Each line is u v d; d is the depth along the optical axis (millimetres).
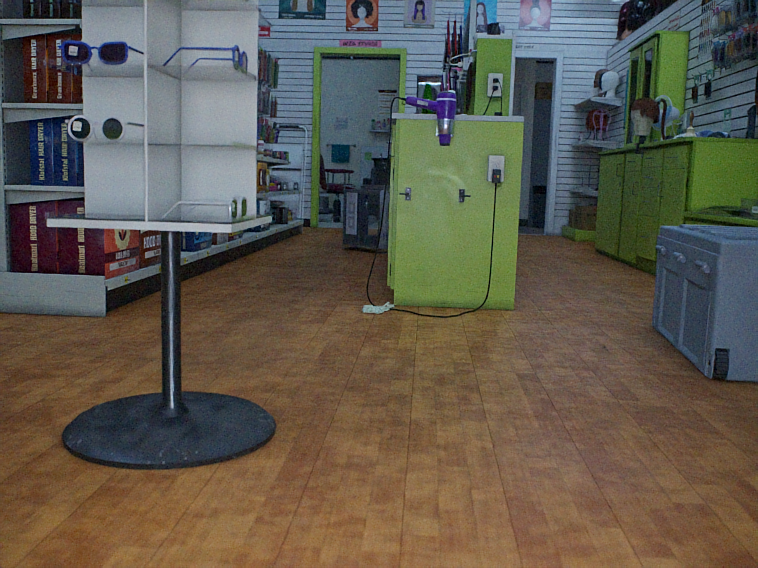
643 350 2735
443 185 3478
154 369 2264
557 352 2663
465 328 3053
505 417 1903
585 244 7667
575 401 2062
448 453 1639
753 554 1211
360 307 3478
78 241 3055
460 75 4865
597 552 1209
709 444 1739
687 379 2333
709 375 2352
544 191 10281
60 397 1951
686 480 1519
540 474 1533
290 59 8789
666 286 3015
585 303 3797
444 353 2596
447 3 8578
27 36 2968
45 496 1352
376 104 12324
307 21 8716
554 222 8827
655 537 1265
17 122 3104
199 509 1324
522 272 5054
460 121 3433
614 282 4672
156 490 1397
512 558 1183
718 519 1340
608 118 8383
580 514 1349
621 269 5428
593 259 6110
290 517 1305
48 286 3051
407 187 3491
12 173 3084
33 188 3015
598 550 1216
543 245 7371
